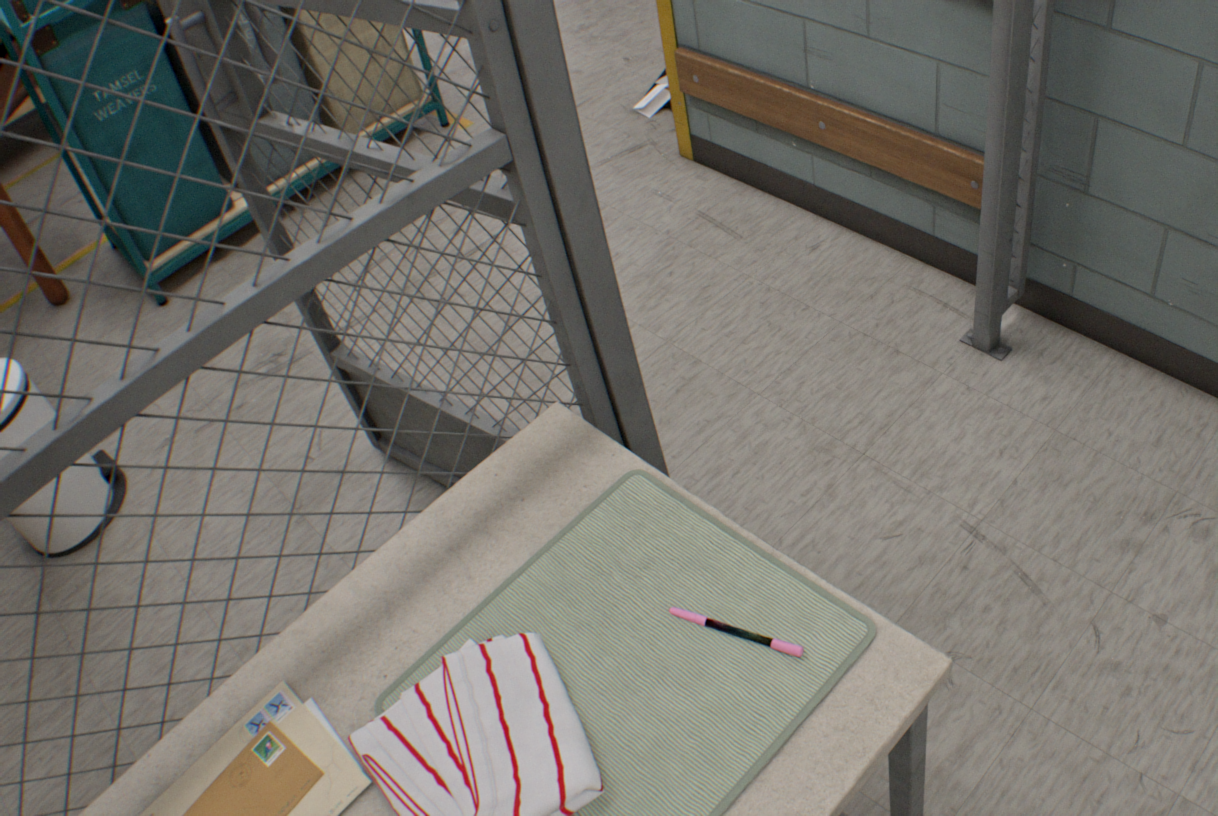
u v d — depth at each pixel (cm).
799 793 79.2
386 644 87.3
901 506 202.6
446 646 87.2
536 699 81.9
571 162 102.1
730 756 81.0
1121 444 215.0
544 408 220.4
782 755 81.6
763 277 253.7
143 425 213.5
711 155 285.3
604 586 92.8
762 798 78.8
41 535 177.7
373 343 235.4
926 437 215.9
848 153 246.3
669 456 211.0
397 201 86.3
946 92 218.8
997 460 211.5
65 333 238.3
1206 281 207.4
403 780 75.8
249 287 77.4
